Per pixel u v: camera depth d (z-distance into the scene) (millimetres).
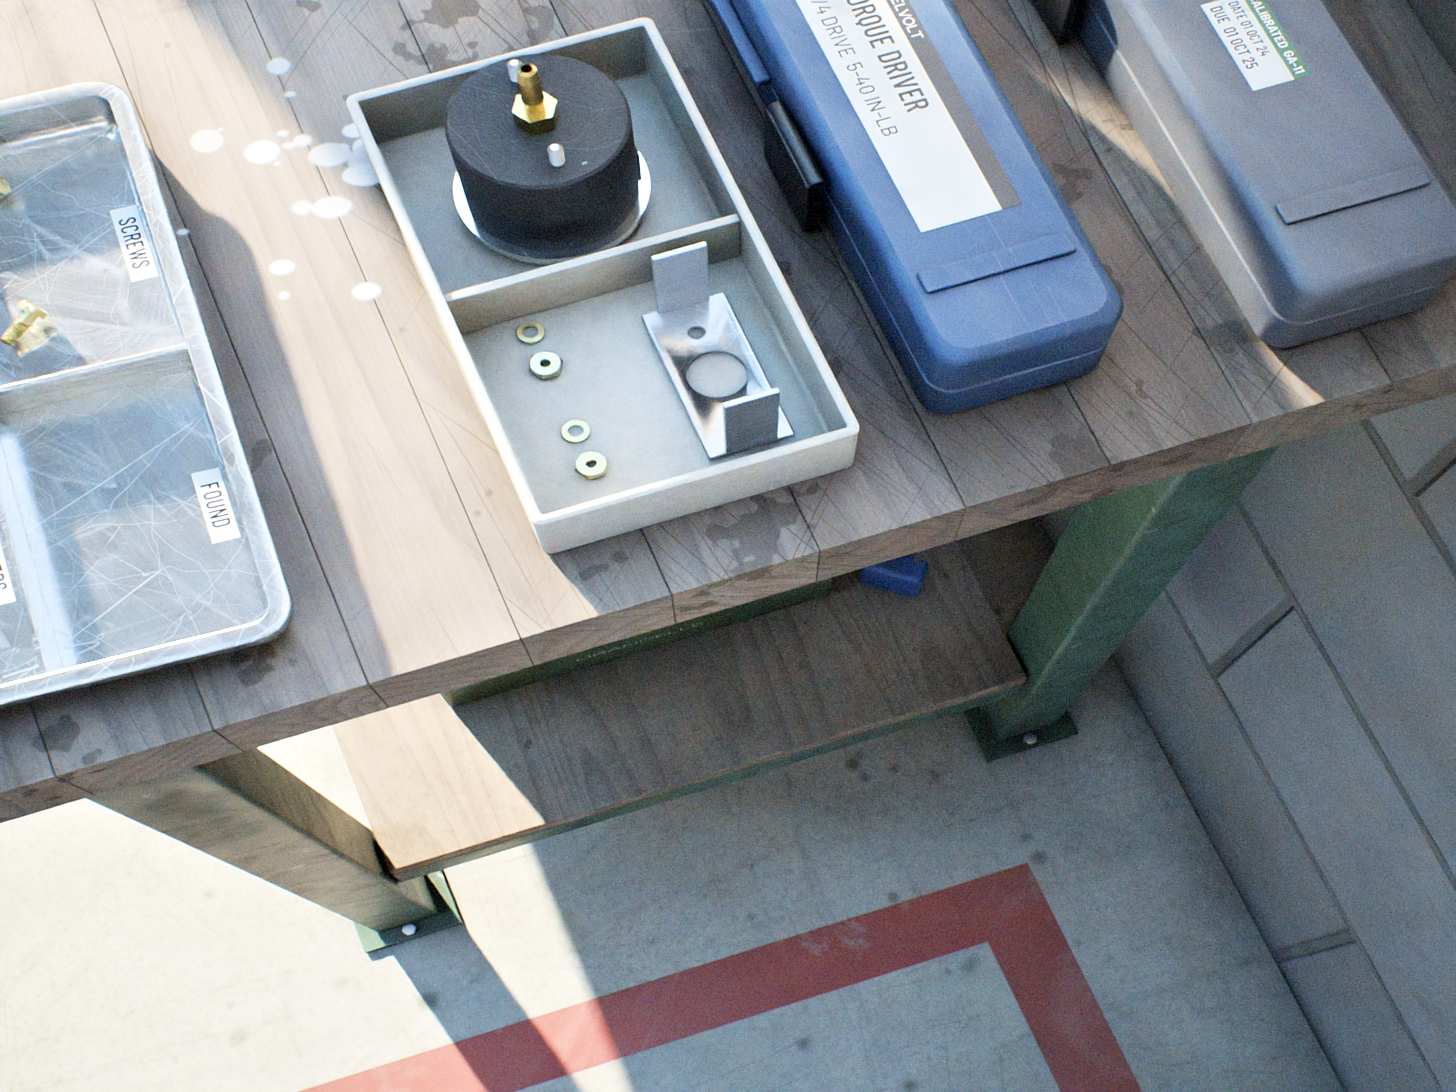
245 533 601
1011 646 1292
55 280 630
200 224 639
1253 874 1399
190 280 632
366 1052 1420
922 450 612
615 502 571
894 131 594
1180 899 1454
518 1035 1423
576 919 1451
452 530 604
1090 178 643
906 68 601
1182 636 1327
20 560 584
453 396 619
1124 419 615
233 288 631
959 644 1292
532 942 1446
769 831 1472
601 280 616
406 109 629
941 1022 1425
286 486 609
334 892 1212
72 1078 1415
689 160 642
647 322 620
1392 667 1015
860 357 622
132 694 587
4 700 564
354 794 1483
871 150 592
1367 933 1221
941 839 1469
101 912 1454
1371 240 581
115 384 615
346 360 623
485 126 587
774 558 600
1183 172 621
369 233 638
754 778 1485
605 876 1461
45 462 610
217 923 1451
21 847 1471
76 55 660
